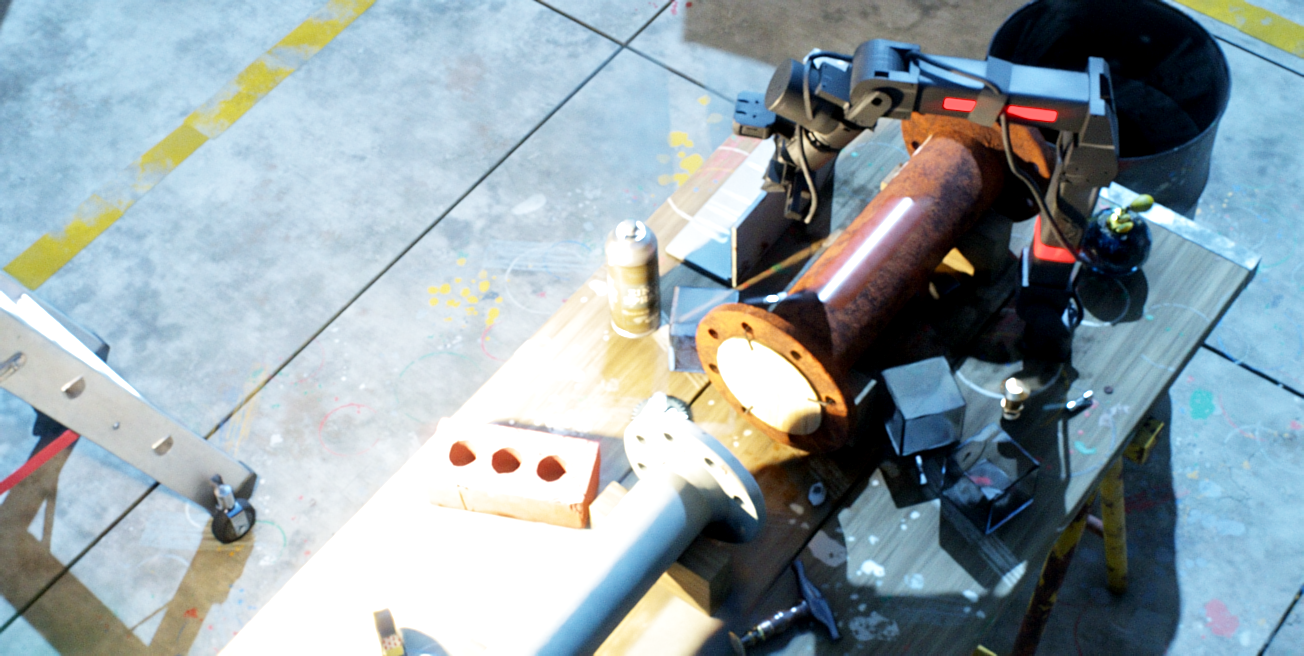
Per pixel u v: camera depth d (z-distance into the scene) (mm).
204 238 3735
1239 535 3273
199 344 3584
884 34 4000
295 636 2353
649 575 2246
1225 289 2621
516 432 2449
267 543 3327
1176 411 3427
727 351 2401
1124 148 3451
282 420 3478
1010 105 2220
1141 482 3341
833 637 2313
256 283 3665
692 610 2355
